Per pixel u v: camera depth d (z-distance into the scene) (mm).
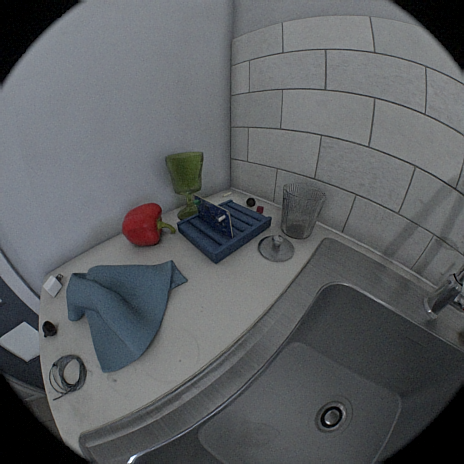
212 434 144
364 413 122
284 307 187
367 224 265
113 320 124
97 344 114
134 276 186
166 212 396
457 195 90
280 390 236
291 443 113
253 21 179
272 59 228
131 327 131
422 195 154
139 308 167
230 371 123
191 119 326
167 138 310
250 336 156
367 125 186
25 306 198
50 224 177
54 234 189
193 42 201
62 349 89
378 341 177
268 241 291
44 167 134
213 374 118
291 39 170
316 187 324
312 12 96
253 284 223
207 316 180
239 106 359
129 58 147
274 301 197
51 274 185
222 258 257
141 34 121
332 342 264
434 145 102
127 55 139
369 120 179
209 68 273
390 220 222
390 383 144
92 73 117
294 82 235
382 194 220
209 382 111
